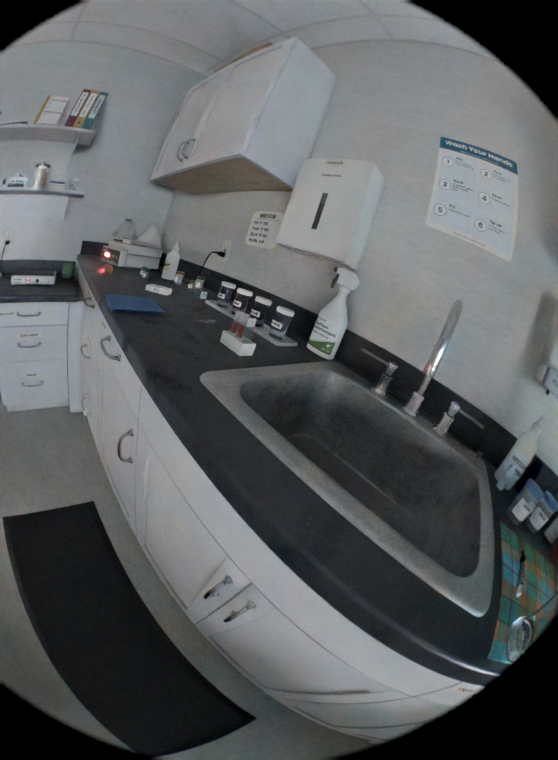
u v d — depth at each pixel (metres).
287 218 0.772
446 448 0.436
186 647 0.470
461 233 0.453
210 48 0.649
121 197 1.361
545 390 0.302
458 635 0.062
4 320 0.832
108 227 1.426
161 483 0.460
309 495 0.237
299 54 0.404
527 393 0.352
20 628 0.212
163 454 0.433
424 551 0.331
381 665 0.111
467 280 0.471
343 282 0.679
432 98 0.317
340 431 0.643
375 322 0.699
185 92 1.068
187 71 0.924
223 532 0.315
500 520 0.217
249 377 0.449
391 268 0.639
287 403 0.577
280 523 0.197
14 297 0.809
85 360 1.103
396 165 0.543
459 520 0.296
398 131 0.487
